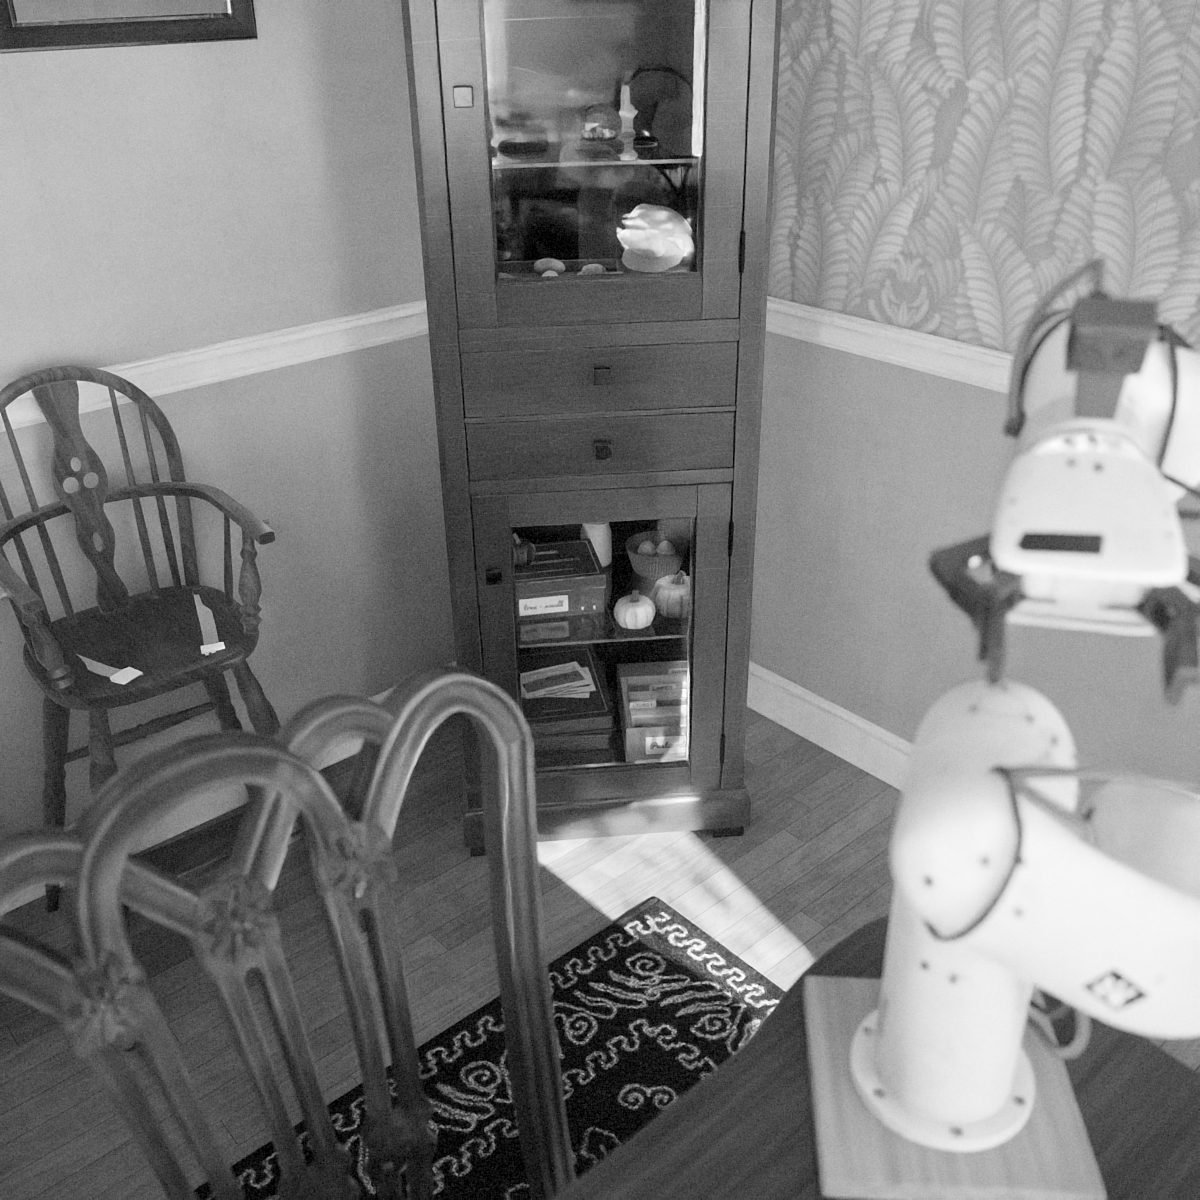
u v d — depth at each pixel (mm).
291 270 2111
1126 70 1675
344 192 2126
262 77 1961
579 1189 800
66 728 1958
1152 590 650
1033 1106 832
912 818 650
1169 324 788
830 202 2122
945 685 2278
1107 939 618
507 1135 1730
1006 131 1835
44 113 1767
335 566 2391
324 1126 938
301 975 2015
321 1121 936
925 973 765
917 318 2063
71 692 1716
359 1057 964
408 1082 983
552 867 2246
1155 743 1980
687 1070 1826
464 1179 1668
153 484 1930
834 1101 838
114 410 1877
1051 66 1752
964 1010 763
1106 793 723
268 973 897
